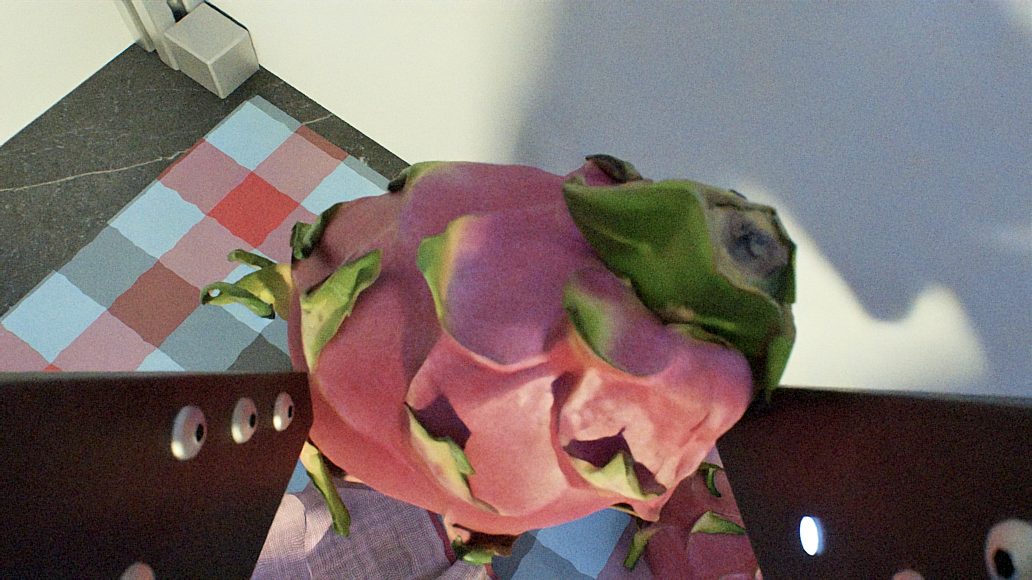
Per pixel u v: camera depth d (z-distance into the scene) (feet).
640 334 0.256
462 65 1.026
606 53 0.835
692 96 0.808
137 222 1.252
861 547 0.215
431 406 0.301
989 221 0.699
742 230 0.239
